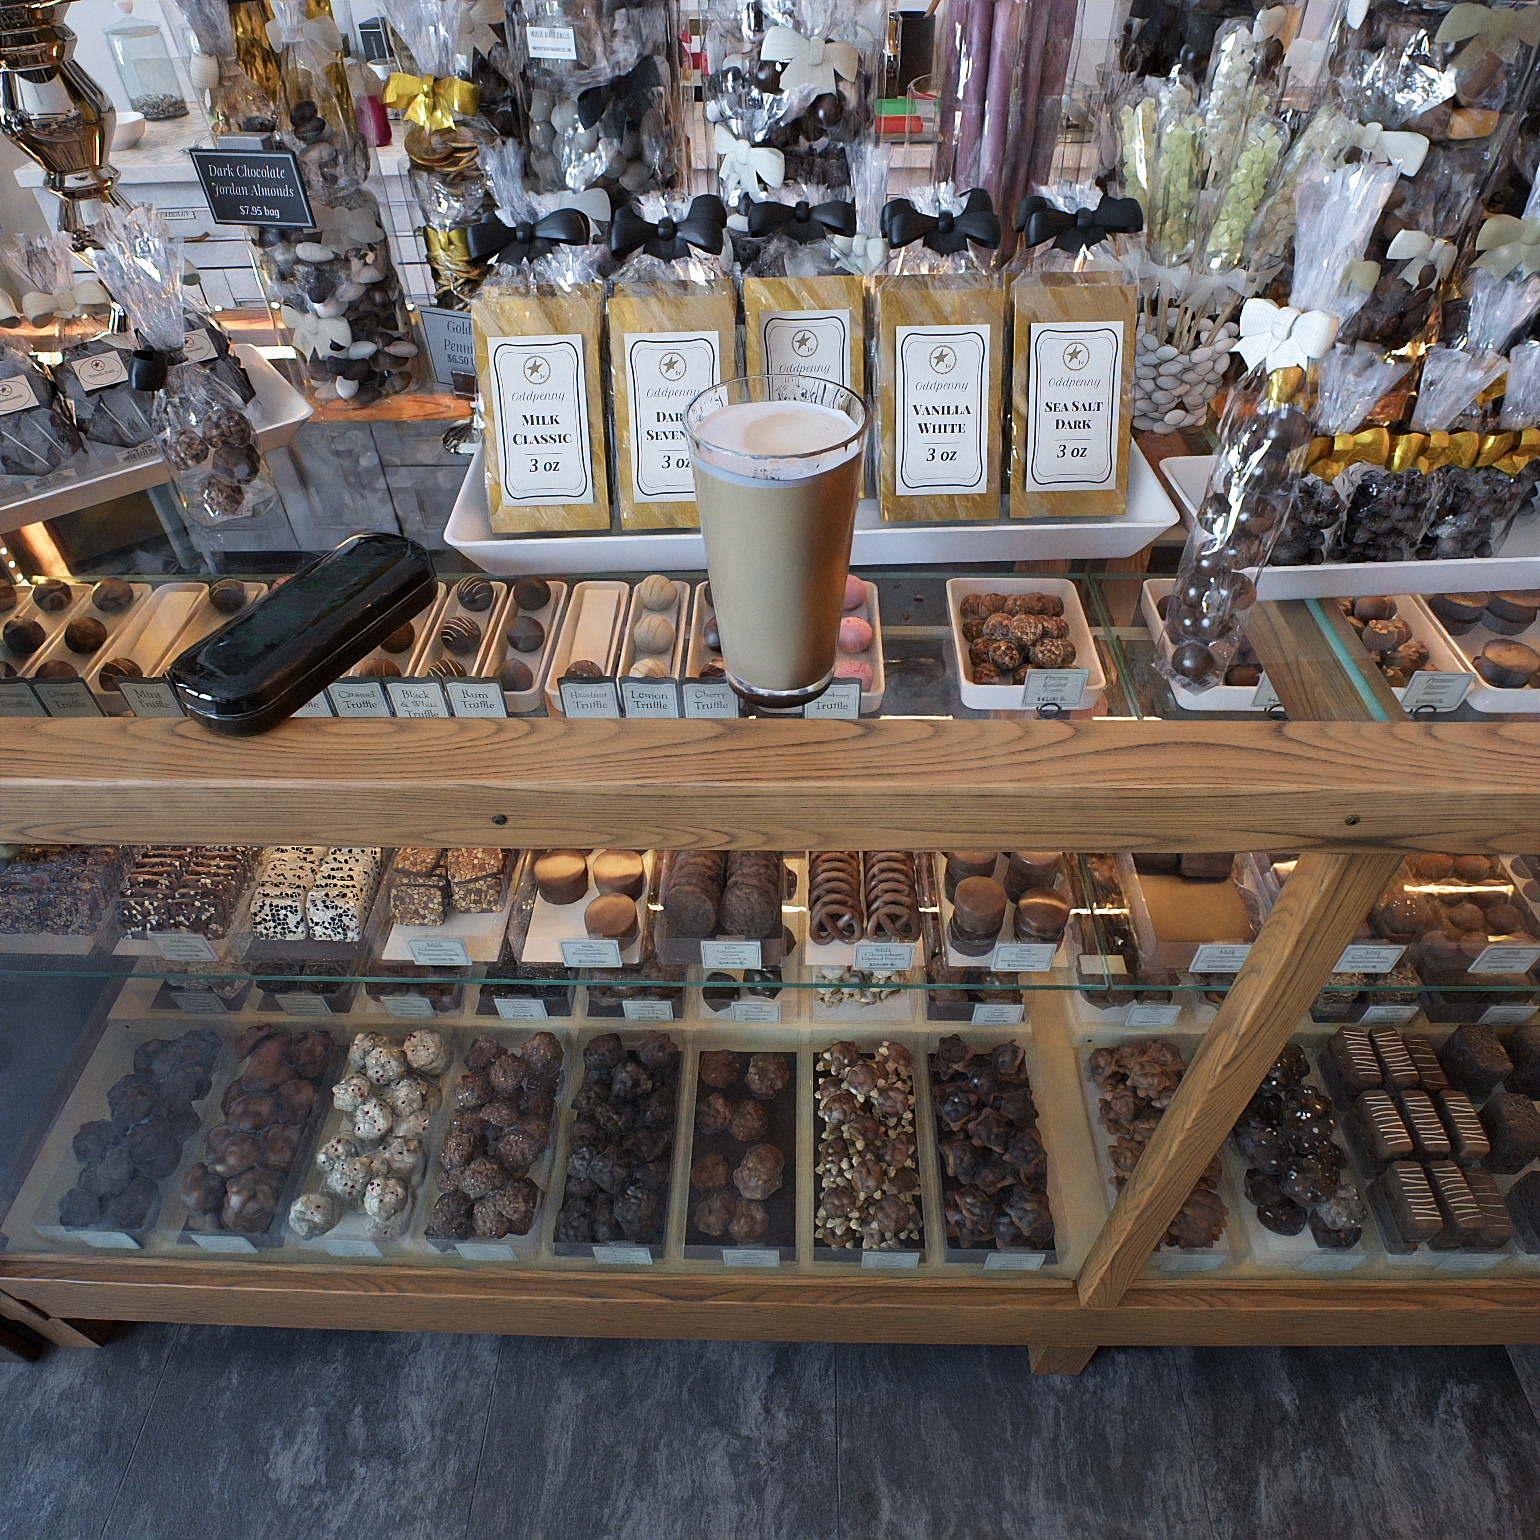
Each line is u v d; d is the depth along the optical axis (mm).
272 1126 1130
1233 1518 1093
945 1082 1205
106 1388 1197
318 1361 1219
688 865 1045
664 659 970
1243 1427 1156
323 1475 1134
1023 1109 1129
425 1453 1150
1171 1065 1165
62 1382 1202
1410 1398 1171
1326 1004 1216
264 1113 1131
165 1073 1166
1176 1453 1139
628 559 620
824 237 622
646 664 922
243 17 702
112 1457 1146
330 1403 1187
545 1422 1172
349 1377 1207
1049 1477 1125
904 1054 1183
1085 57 2056
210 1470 1137
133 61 2087
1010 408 652
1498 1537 1072
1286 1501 1103
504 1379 1205
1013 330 641
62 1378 1205
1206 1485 1116
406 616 588
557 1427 1168
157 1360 1220
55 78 738
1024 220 611
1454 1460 1125
